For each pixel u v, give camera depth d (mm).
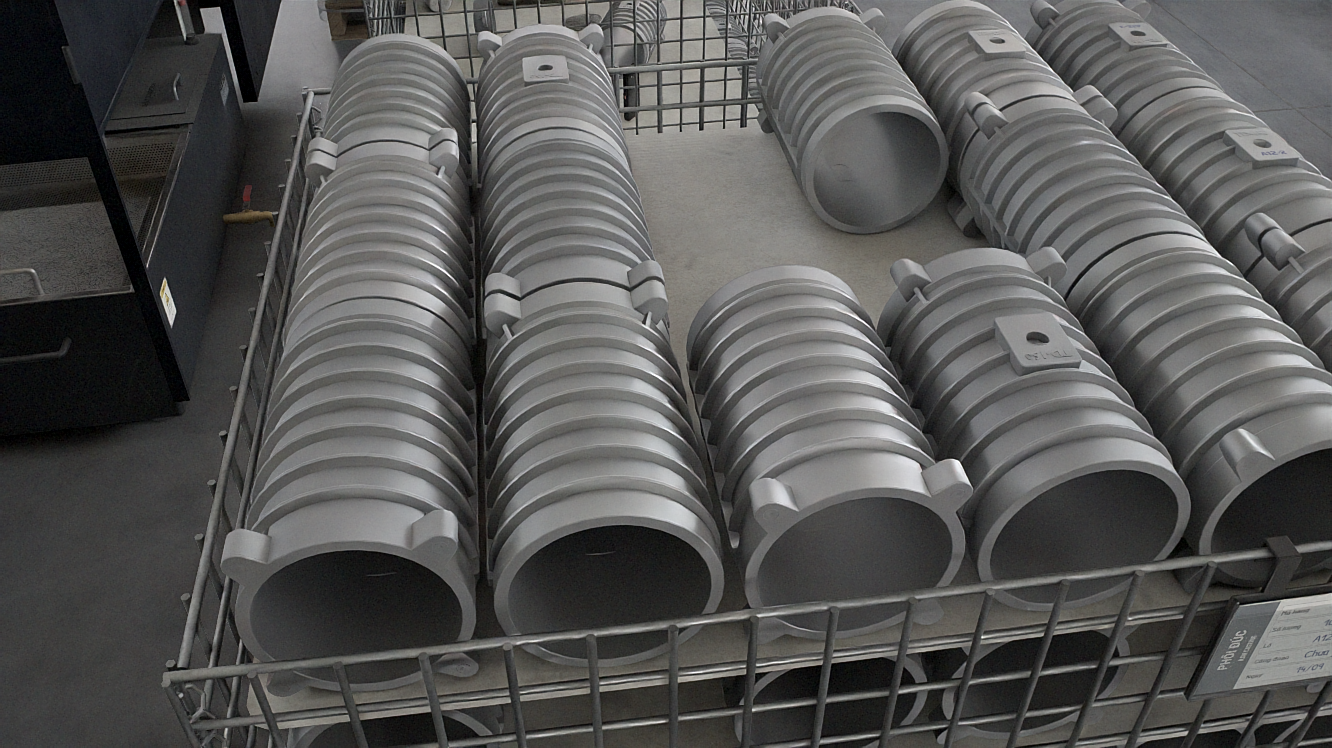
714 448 812
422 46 1204
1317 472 827
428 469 722
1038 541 829
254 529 694
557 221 924
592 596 793
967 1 1271
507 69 1172
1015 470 727
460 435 781
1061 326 812
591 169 1000
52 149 1836
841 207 1182
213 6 3727
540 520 680
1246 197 973
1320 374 772
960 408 791
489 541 745
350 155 1015
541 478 711
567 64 1154
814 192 1125
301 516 679
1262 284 921
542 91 1107
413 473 718
